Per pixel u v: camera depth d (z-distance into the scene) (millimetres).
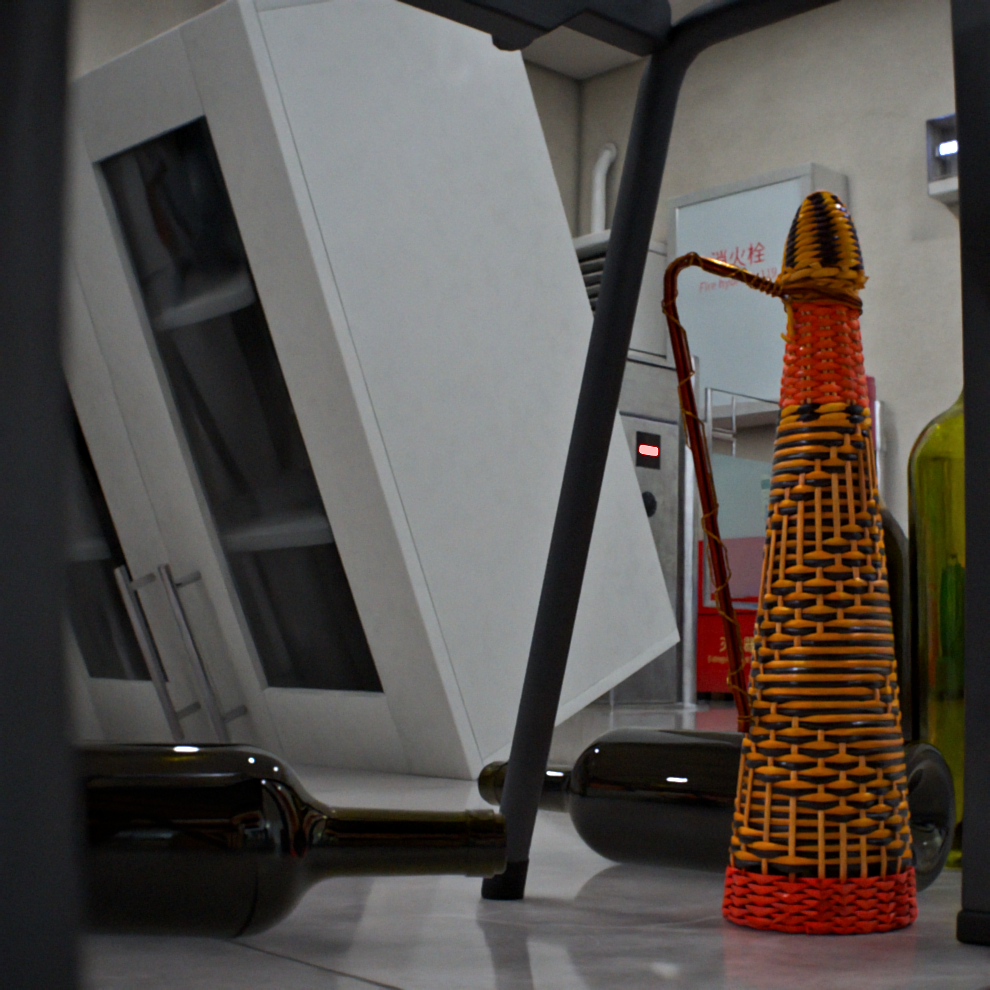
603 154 6080
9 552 61
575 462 673
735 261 5319
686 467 4311
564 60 6059
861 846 630
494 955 571
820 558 651
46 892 59
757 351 5221
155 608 1706
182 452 1566
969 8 627
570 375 1585
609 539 1620
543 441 1550
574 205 6208
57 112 72
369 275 1383
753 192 5282
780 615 656
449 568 1444
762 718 655
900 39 5124
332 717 1563
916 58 5072
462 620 1454
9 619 60
